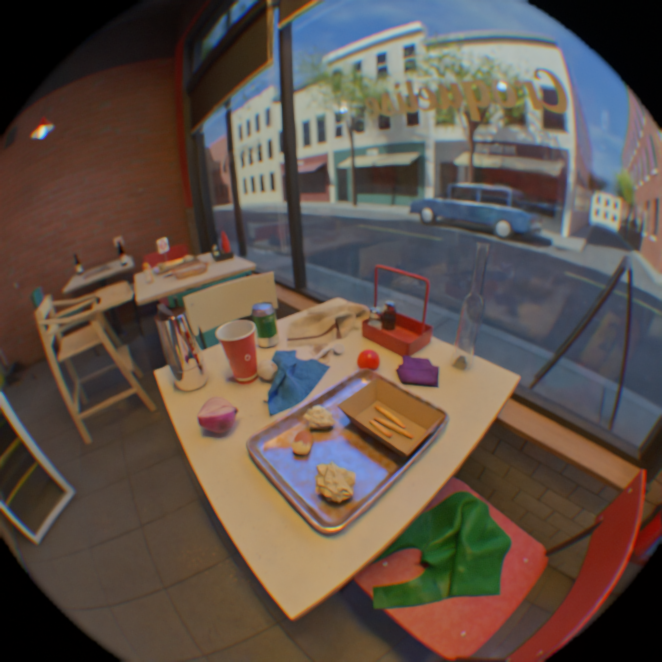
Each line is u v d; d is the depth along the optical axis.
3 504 0.424
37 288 1.716
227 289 1.126
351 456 0.466
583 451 0.548
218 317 1.143
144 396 1.499
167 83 1.909
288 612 0.242
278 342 0.812
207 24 1.290
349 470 0.441
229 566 0.813
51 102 1.035
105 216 2.178
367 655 0.514
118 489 1.045
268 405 0.559
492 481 0.818
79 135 1.577
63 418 1.417
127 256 2.505
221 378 0.671
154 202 2.478
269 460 0.462
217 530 0.949
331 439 0.501
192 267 1.672
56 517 0.781
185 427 0.526
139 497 1.030
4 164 0.937
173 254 2.148
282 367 0.639
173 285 1.372
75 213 1.933
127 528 0.874
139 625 0.482
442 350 0.739
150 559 0.774
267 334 0.755
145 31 1.269
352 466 0.447
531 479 0.686
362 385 0.632
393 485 0.410
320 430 0.522
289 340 0.816
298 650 0.536
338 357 0.734
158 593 0.649
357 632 0.599
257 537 0.337
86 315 1.133
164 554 0.810
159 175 2.385
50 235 1.815
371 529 0.347
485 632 0.305
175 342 0.561
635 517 0.189
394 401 0.554
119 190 2.168
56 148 1.451
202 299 1.060
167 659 0.373
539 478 0.658
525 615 0.504
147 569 0.730
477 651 0.435
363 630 0.605
